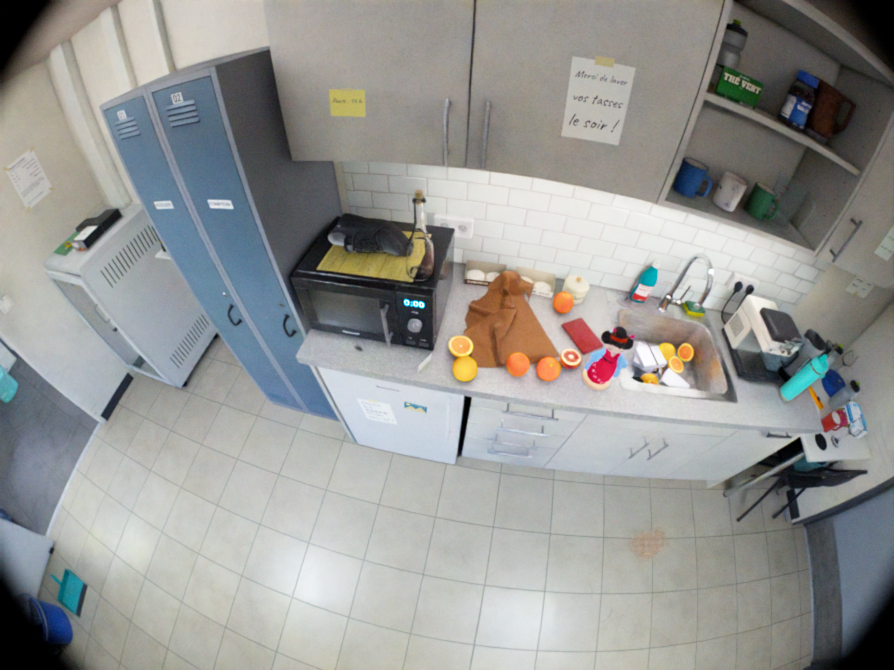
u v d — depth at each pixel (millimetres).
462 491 1677
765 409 1005
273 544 1414
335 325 1137
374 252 1040
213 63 604
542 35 552
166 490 1496
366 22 576
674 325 1328
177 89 561
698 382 1267
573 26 523
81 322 1475
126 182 1357
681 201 782
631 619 1203
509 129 730
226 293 1144
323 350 1142
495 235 1325
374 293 978
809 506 1298
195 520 1421
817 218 695
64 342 1350
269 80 712
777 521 1419
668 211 1077
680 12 434
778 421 967
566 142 725
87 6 458
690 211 769
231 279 1074
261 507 1532
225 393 1965
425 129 765
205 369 2072
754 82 528
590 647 1132
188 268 1073
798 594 1074
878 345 1037
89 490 1365
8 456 1282
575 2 483
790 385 989
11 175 788
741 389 1069
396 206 1301
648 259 1251
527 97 664
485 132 708
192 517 1428
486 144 731
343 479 1684
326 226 1251
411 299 969
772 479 1610
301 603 1240
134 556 1198
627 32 502
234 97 618
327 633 1160
